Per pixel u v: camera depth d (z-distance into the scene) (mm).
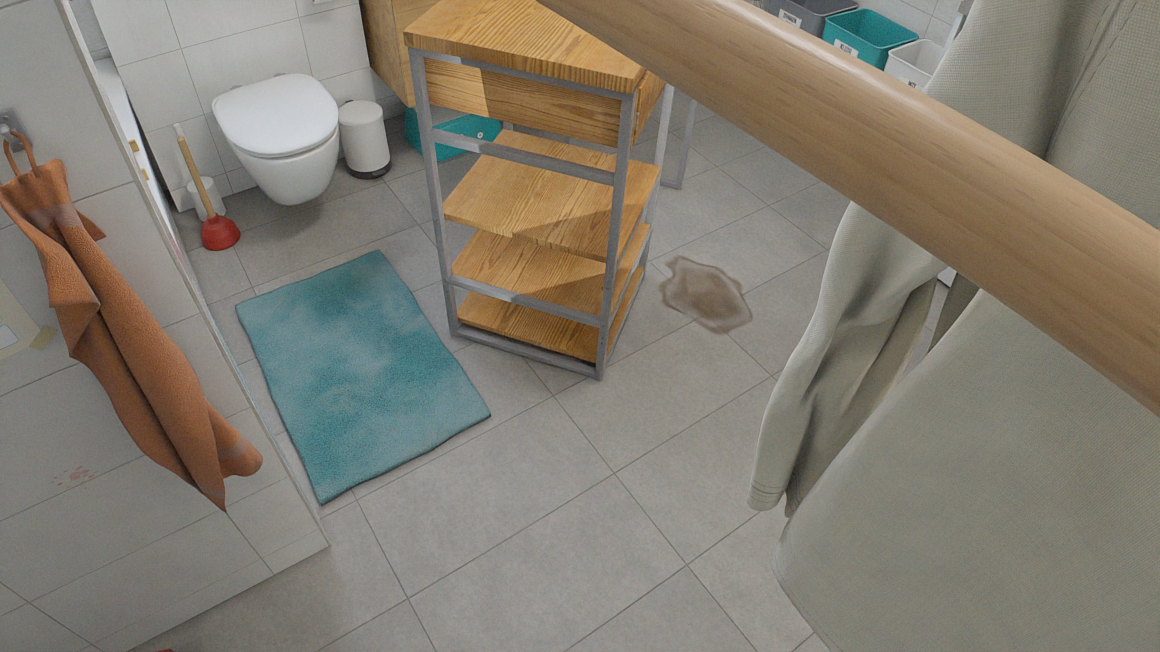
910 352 393
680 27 68
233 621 1476
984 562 388
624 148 1409
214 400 1121
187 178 2365
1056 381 311
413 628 1500
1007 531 367
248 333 2034
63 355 898
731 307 2240
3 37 629
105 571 1210
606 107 1384
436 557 1617
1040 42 237
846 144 57
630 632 1521
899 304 352
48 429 952
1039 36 236
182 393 935
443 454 1812
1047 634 351
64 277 732
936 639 441
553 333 2039
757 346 2131
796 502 520
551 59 1314
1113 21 211
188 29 2055
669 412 1942
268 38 2230
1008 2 237
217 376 1093
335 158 2170
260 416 1217
